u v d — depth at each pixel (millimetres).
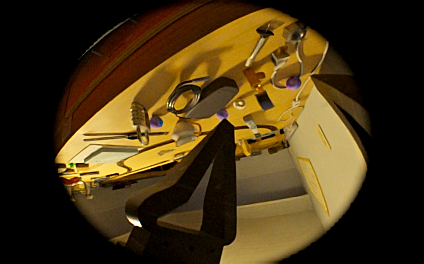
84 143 395
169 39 197
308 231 1284
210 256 52
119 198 2674
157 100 285
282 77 306
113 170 1036
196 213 2611
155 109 318
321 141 521
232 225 66
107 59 259
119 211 2561
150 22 210
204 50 189
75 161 540
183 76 234
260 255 1127
